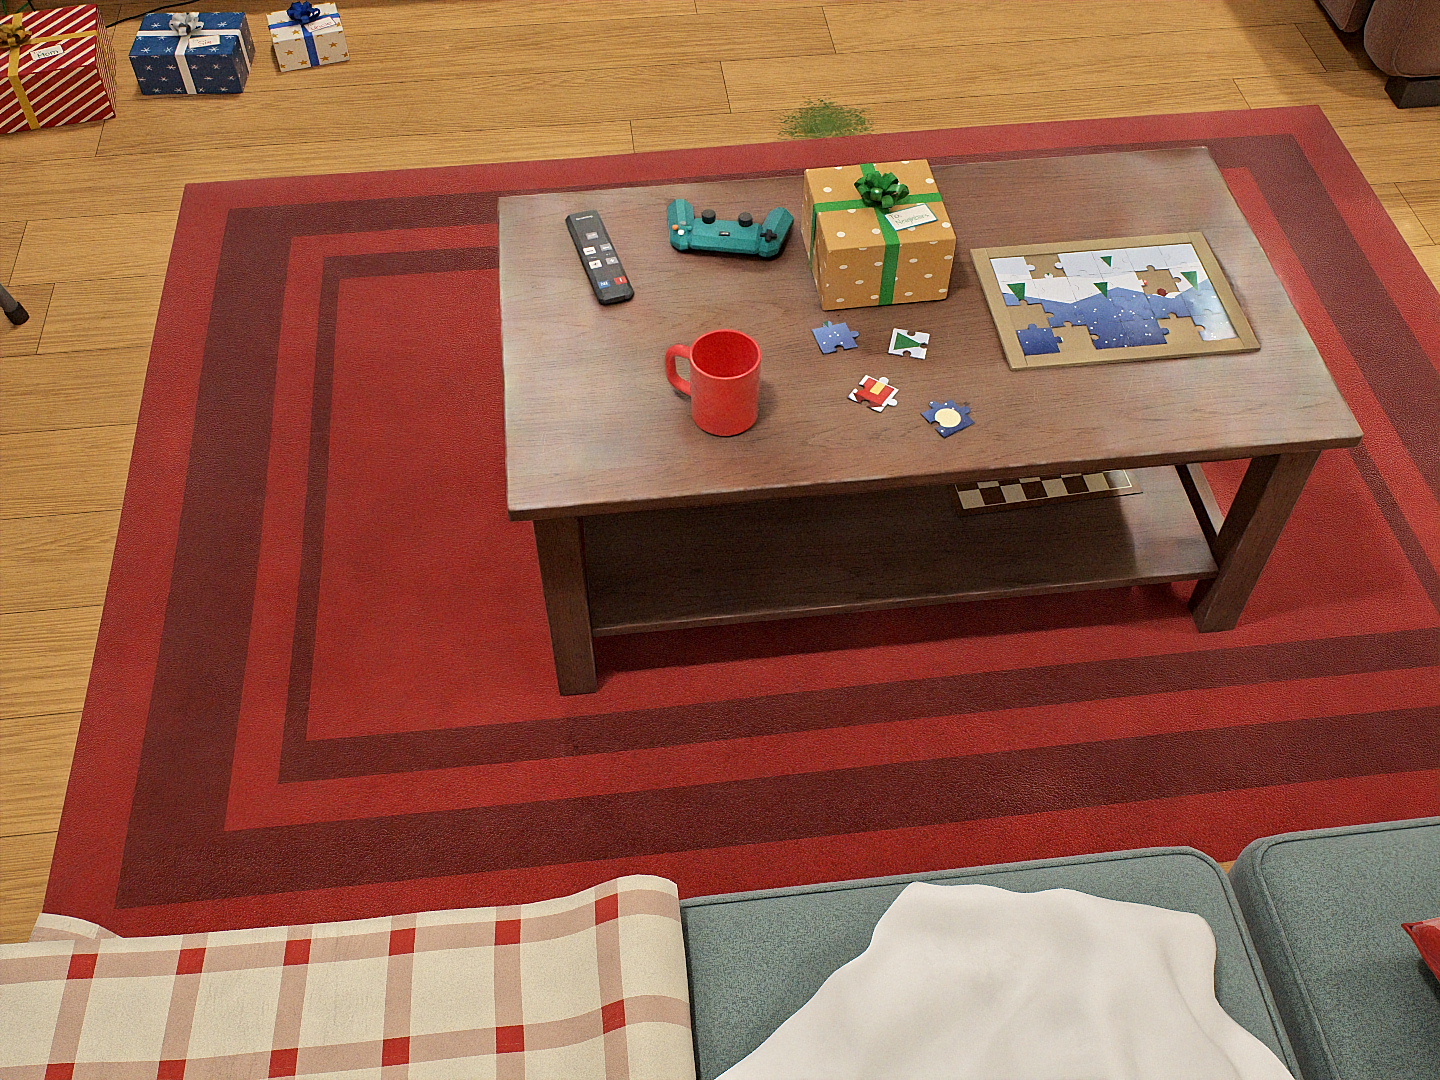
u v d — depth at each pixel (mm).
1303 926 1271
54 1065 1165
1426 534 2116
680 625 1864
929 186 1788
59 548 2108
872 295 1779
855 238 1724
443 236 2545
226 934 1236
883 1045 1152
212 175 2667
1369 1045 1204
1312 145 2715
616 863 1783
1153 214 1910
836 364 1730
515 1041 1179
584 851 1794
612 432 1659
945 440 1652
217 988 1206
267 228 2559
